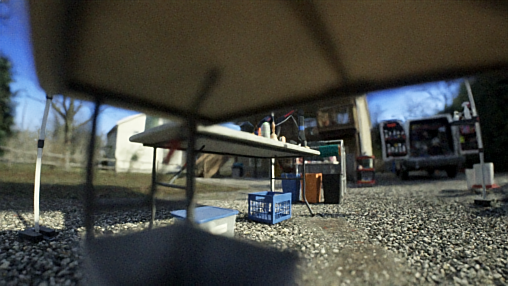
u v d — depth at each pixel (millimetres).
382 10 171
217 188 5696
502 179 2688
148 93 421
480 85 5143
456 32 170
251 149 1590
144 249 305
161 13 188
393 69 294
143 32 217
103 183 4852
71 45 188
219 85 397
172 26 213
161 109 496
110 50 243
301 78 362
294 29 224
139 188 4452
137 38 227
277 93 440
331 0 170
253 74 351
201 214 1214
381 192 3403
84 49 228
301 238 1303
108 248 253
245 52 280
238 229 1577
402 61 265
